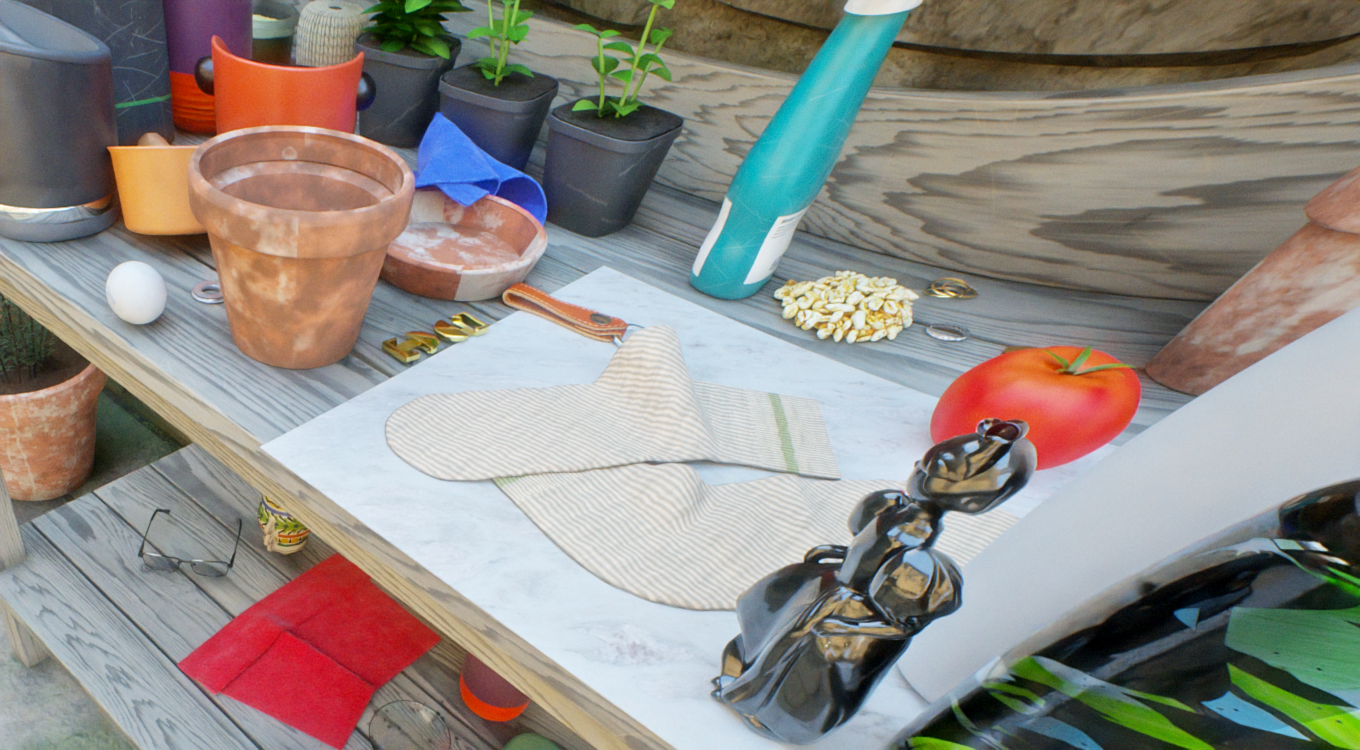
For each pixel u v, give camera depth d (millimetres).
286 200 519
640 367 488
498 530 414
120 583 1179
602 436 464
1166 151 580
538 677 379
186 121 753
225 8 690
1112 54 607
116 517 1275
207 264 600
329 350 502
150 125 700
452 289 570
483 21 803
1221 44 592
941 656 342
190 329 532
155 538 1248
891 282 581
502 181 655
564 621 374
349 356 523
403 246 622
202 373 498
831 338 574
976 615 329
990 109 605
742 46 712
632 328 560
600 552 400
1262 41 587
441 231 644
